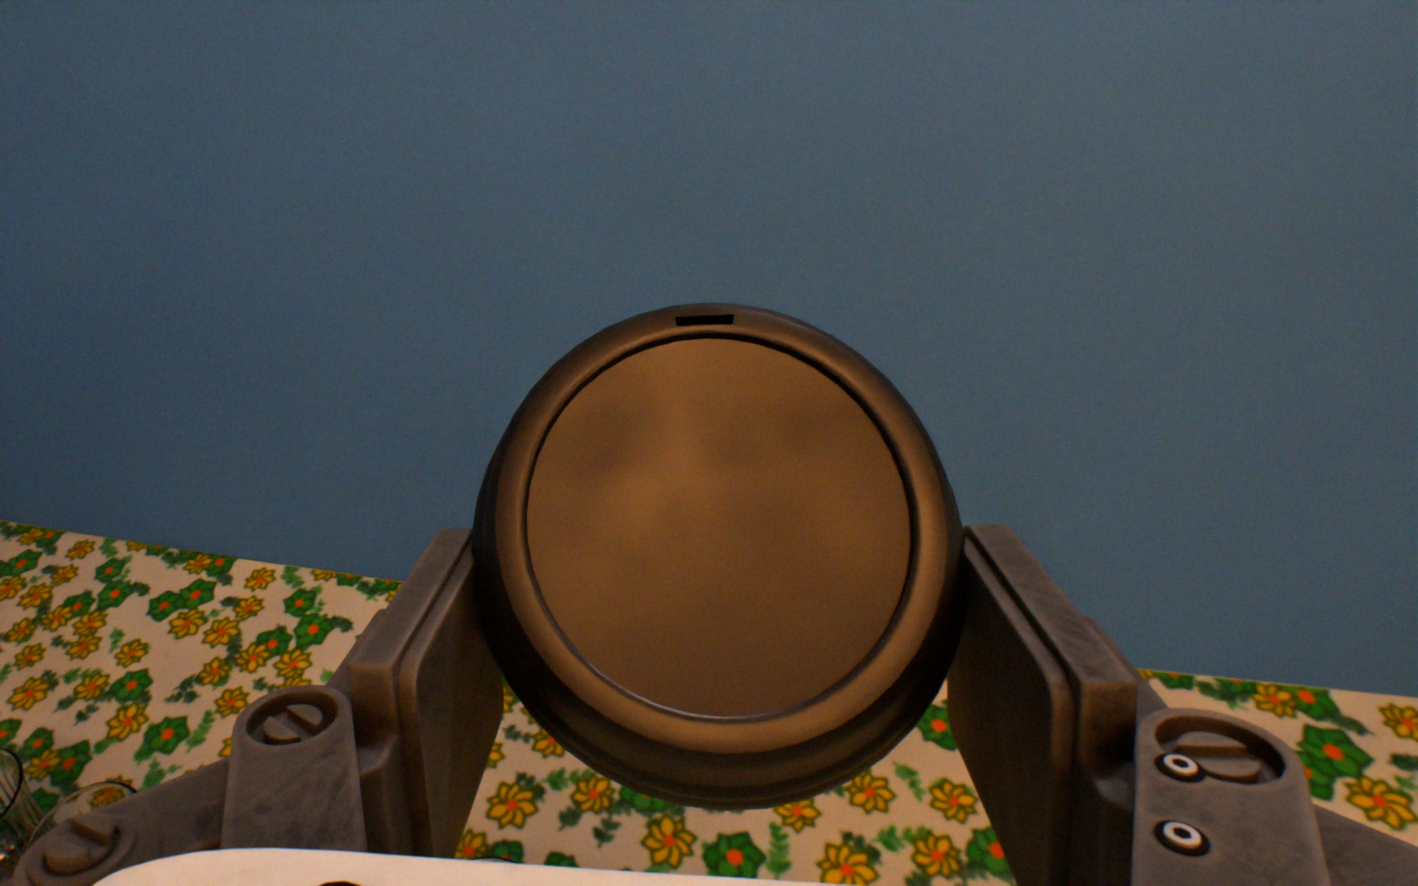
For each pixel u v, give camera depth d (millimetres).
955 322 429
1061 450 445
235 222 530
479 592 119
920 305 430
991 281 414
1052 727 83
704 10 393
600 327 491
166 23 477
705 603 107
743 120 412
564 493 116
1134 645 491
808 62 391
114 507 713
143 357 613
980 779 107
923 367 446
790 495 111
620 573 110
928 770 468
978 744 107
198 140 509
